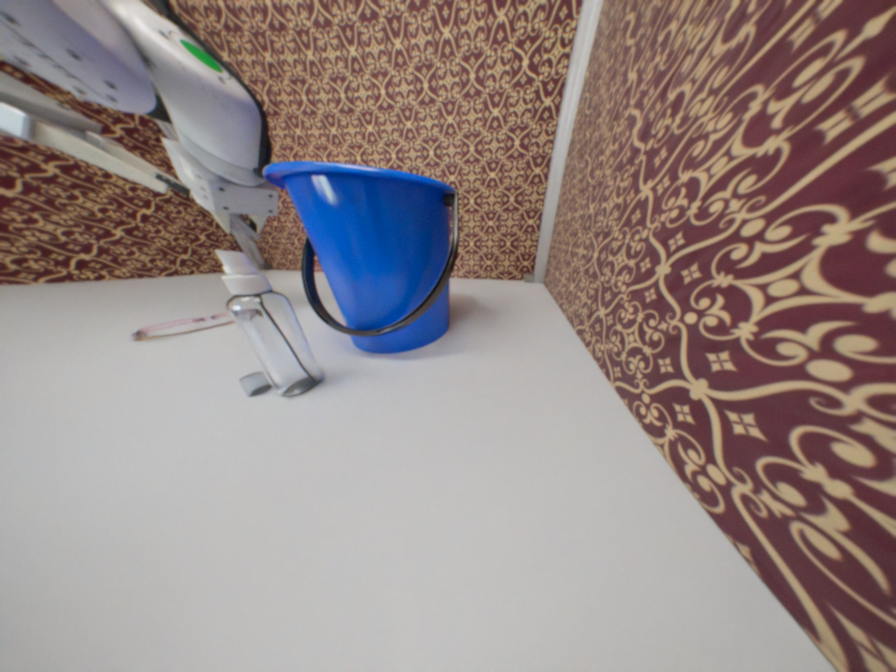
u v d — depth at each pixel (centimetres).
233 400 25.4
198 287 75.7
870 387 10.4
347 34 67.4
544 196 70.9
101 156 38.5
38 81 76.6
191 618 12.7
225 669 11.4
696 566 13.6
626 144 29.5
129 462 20.2
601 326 30.2
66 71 24.1
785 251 12.6
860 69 12.3
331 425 21.4
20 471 21.0
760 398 12.9
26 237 73.7
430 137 71.7
